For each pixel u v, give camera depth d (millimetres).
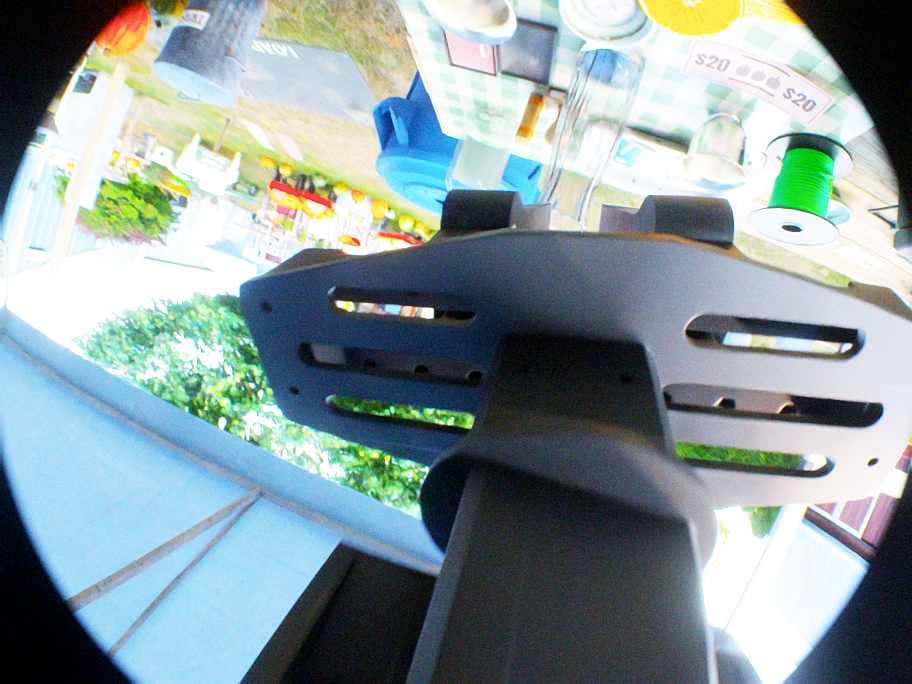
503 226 107
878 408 68
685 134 528
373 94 2402
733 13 221
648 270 65
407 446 104
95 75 3239
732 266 61
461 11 378
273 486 1957
